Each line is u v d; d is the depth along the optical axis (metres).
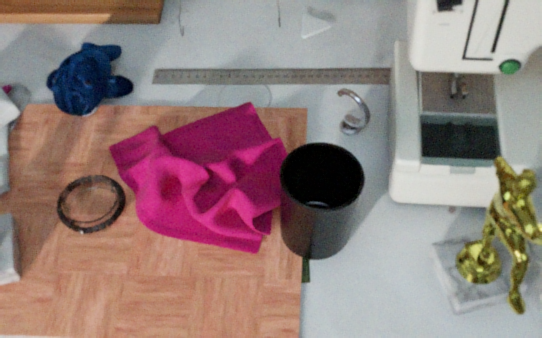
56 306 0.732
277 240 0.764
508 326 0.700
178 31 0.958
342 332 0.704
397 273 0.738
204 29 0.958
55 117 0.878
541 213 0.687
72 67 0.832
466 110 0.748
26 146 0.854
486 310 0.710
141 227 0.781
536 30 0.612
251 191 0.762
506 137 0.725
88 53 0.868
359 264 0.746
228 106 0.878
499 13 0.601
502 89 0.762
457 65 0.654
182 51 0.936
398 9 0.962
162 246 0.766
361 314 0.714
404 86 0.771
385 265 0.744
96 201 0.804
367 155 0.826
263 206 0.756
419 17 0.617
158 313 0.722
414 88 0.769
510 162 0.708
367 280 0.735
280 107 0.873
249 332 0.706
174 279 0.743
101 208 0.798
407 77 0.778
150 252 0.763
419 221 0.772
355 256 0.752
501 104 0.750
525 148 0.716
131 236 0.775
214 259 0.754
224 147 0.837
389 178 0.776
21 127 0.871
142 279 0.745
